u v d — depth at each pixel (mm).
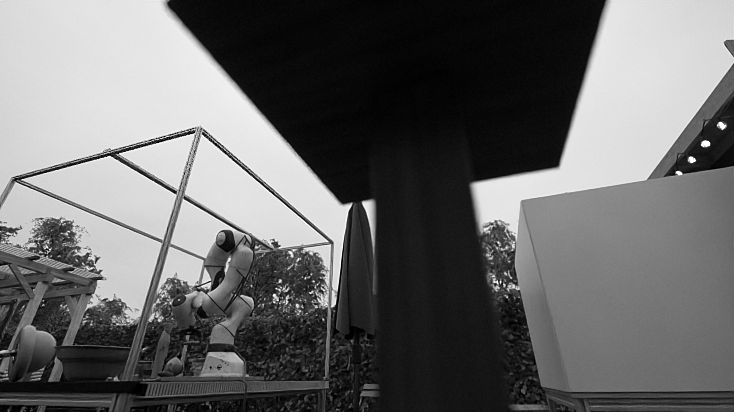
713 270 1255
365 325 2569
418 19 194
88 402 1031
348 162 322
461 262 168
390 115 227
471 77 232
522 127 279
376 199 201
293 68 224
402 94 232
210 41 206
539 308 1632
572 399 1286
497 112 263
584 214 1500
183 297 1736
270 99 249
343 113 263
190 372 4446
